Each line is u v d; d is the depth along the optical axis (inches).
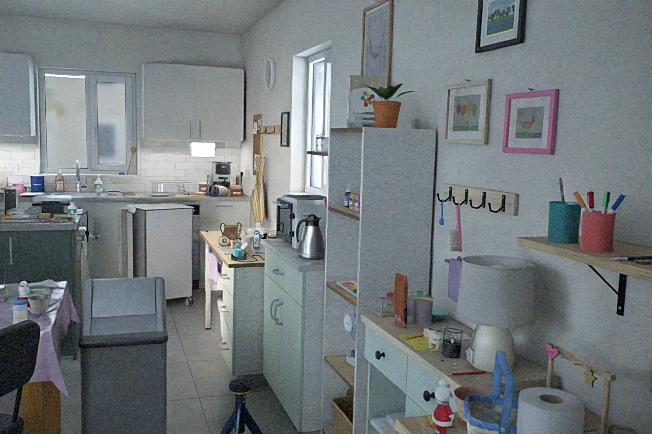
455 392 66.77
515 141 82.85
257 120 231.75
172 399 141.99
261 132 225.17
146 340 106.50
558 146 75.52
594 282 70.17
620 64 66.31
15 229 155.97
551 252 61.82
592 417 68.75
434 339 82.76
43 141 245.96
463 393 68.08
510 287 72.30
